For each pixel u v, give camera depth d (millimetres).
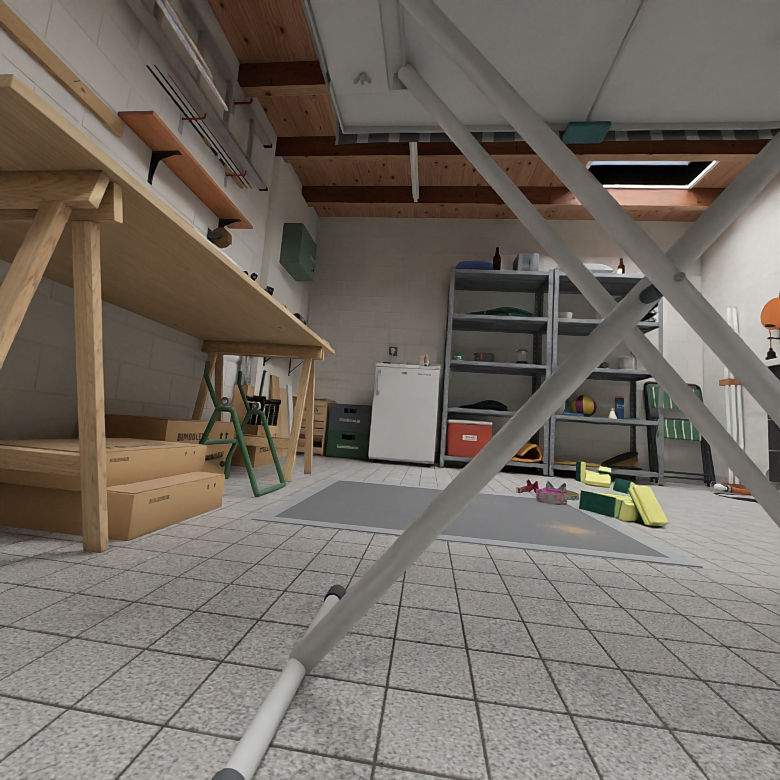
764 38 516
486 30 536
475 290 3796
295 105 2657
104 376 1537
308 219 3620
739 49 533
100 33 1416
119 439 1262
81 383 742
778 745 395
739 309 3117
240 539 935
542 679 477
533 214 529
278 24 2115
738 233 3174
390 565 435
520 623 617
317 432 3452
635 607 710
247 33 2177
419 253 3916
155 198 774
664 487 2932
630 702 445
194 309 1529
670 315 3581
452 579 782
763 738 401
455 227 3907
